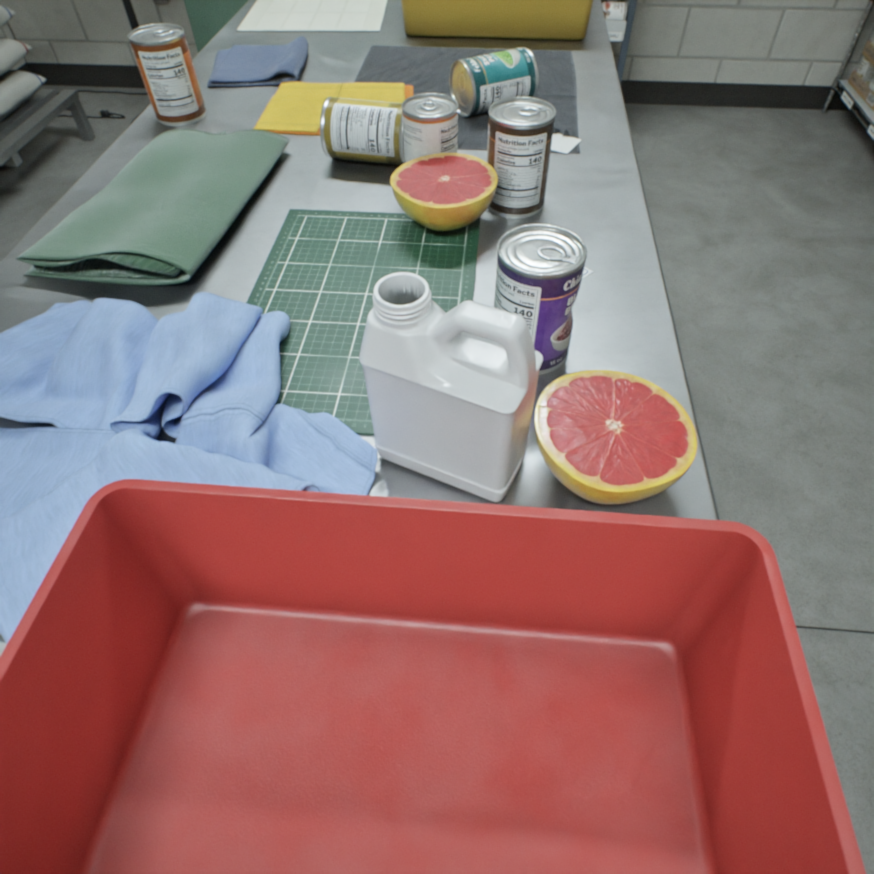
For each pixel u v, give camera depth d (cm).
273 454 51.8
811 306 201.9
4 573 43.0
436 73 107.1
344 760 37.2
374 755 37.4
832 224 233.5
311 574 39.8
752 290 207.5
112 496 34.9
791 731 27.8
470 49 114.3
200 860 34.0
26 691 29.4
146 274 68.8
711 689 36.1
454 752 37.5
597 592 38.3
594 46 115.4
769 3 269.9
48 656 30.8
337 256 71.5
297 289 67.5
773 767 28.9
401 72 107.4
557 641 41.9
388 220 76.4
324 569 39.2
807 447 163.7
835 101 296.4
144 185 77.5
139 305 61.9
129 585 37.2
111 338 57.5
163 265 66.2
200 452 47.7
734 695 33.3
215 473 46.8
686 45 284.7
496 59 91.3
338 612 42.9
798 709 27.4
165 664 40.8
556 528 34.0
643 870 33.7
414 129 74.0
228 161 80.2
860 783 112.9
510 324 38.3
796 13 271.8
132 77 316.5
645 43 285.5
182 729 38.4
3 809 28.3
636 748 37.6
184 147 83.4
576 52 113.5
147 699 39.2
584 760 37.2
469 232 74.6
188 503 35.4
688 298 204.9
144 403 52.5
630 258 71.4
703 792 35.6
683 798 35.9
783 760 28.2
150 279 68.7
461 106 95.5
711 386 178.5
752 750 30.9
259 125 93.6
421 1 114.1
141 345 59.7
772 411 172.1
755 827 29.9
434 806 35.6
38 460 52.0
